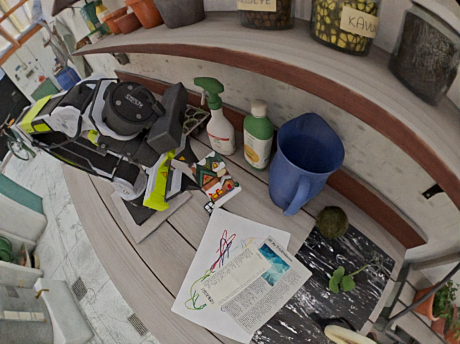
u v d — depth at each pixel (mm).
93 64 1248
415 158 72
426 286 222
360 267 317
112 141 219
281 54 117
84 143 329
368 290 283
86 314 1100
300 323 297
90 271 1296
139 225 468
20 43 1015
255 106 320
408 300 237
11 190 1281
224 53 144
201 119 574
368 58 108
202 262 410
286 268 365
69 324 865
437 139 55
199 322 341
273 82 350
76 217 1603
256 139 379
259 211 444
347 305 284
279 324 307
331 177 403
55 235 1552
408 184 228
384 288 268
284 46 125
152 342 959
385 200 296
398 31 82
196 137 599
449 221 141
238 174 504
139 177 439
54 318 784
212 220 442
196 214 472
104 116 172
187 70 529
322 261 353
